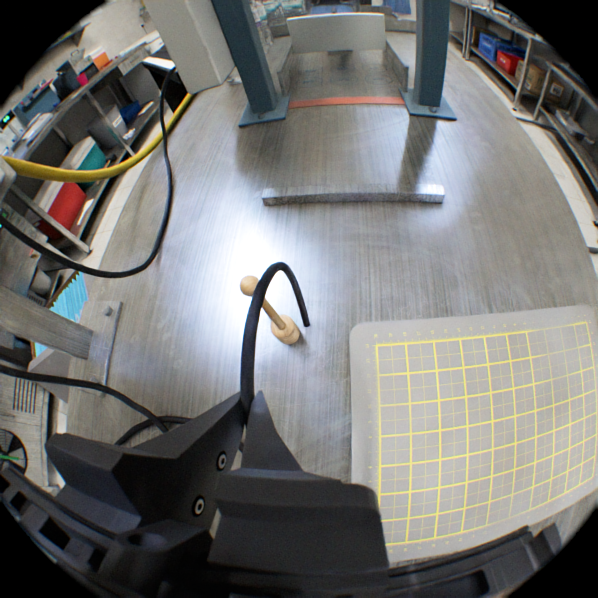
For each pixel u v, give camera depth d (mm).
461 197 273
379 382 217
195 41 212
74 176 234
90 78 1245
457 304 232
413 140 319
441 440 190
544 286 218
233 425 100
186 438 74
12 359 1120
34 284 1232
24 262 958
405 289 246
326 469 201
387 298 246
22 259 942
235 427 102
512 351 202
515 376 193
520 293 222
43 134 891
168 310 282
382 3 1855
